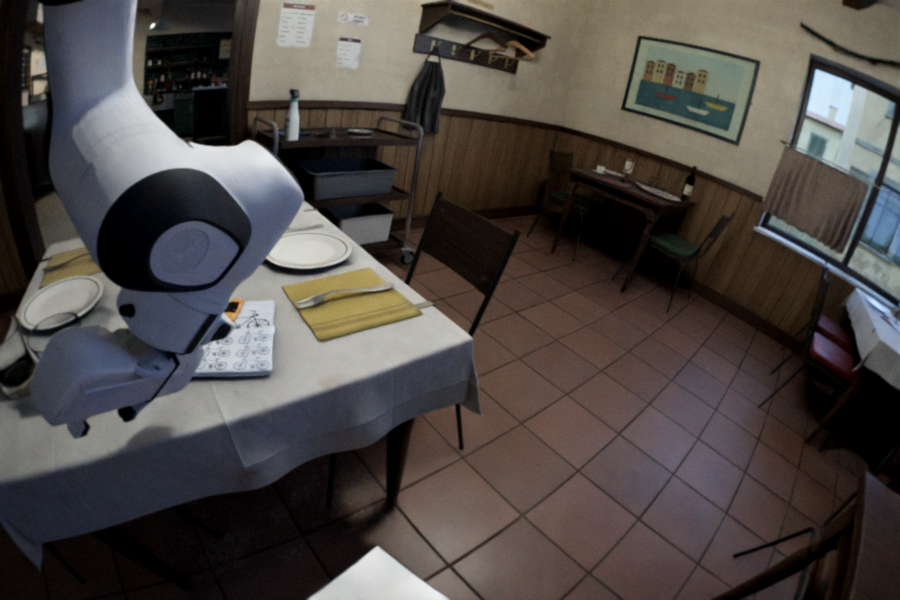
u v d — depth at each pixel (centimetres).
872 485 35.8
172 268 18.0
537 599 79.5
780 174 203.0
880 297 161.9
